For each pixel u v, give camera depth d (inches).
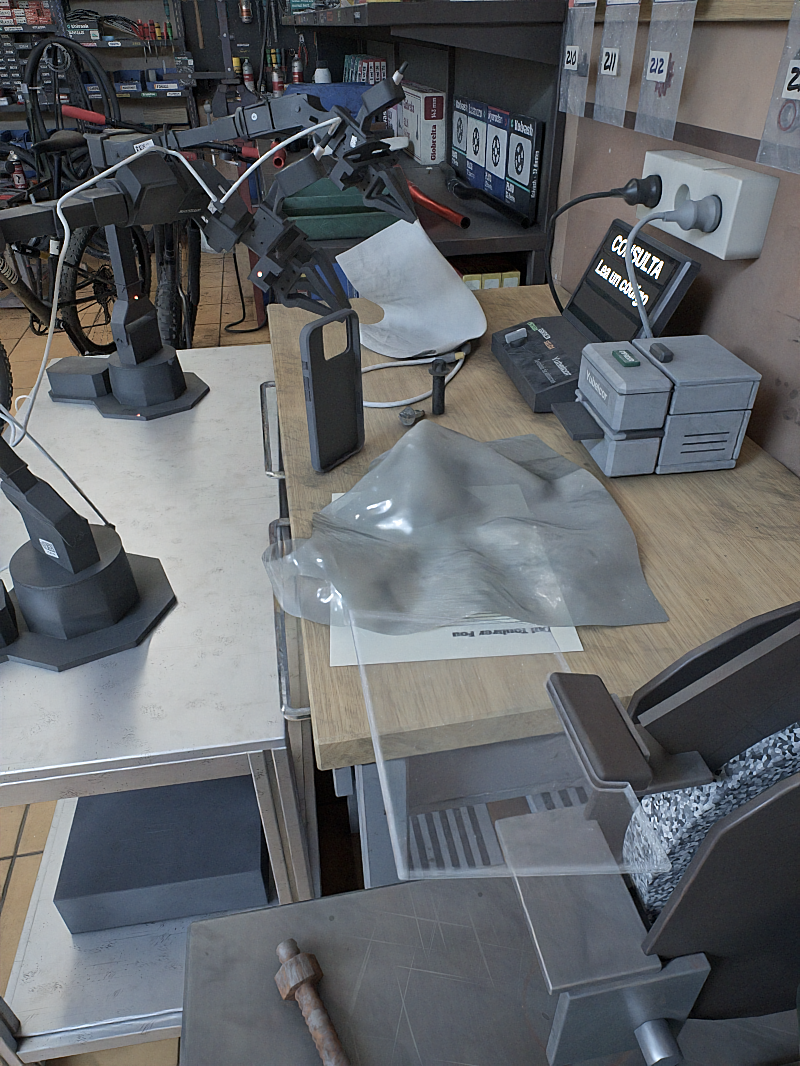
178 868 44.13
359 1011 14.66
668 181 35.72
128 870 44.07
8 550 38.95
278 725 28.95
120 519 41.24
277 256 51.98
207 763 28.79
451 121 77.70
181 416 51.99
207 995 14.95
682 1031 14.29
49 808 58.96
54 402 54.26
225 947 15.72
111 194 28.23
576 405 32.77
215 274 184.59
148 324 52.15
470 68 69.89
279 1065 13.92
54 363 60.58
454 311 43.80
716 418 30.02
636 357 30.81
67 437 49.59
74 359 55.54
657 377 29.07
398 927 16.01
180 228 103.58
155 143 42.83
